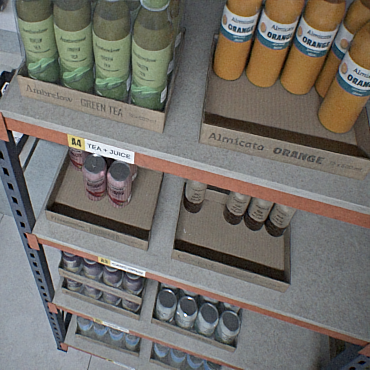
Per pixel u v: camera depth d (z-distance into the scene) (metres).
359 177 0.643
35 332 1.772
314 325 0.934
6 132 0.755
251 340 1.293
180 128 0.702
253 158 0.668
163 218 1.058
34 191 1.854
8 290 1.875
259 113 0.722
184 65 0.797
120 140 0.684
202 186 0.969
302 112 0.727
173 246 0.964
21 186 0.908
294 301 0.941
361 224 0.654
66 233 1.027
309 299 0.944
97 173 0.995
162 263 0.987
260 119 0.714
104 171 1.007
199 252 1.001
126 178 0.989
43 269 1.188
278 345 1.286
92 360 1.713
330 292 0.955
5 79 1.277
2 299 1.851
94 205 1.072
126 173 0.995
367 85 0.616
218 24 0.875
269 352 1.273
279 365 1.253
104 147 0.710
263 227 1.046
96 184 1.013
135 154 0.699
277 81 0.772
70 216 1.051
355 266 0.994
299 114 0.724
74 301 1.351
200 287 0.963
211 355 1.265
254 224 1.006
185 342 1.285
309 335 1.306
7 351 1.725
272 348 1.280
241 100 0.740
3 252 1.982
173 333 1.300
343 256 1.008
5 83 1.268
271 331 1.310
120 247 1.008
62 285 1.338
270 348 1.280
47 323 1.795
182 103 0.737
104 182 1.029
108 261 1.018
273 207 0.974
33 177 1.773
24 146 1.133
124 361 1.611
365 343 0.922
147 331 1.301
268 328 1.315
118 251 1.002
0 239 2.021
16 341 1.749
